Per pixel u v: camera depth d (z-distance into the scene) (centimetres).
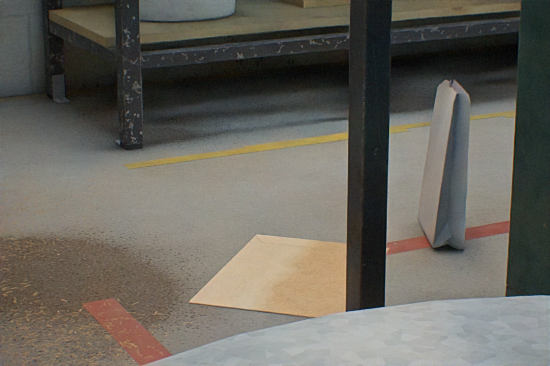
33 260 203.4
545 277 159.5
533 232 160.5
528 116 158.2
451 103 208.2
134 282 194.3
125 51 259.5
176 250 207.9
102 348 171.1
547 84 153.9
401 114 295.2
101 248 208.8
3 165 255.3
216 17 289.2
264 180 245.2
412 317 47.6
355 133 166.2
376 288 172.0
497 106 302.9
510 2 314.6
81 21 288.2
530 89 157.1
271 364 43.6
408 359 43.8
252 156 261.3
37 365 165.9
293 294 189.1
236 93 315.8
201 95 313.8
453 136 204.7
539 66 154.8
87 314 182.3
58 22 297.6
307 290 190.6
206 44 332.9
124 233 215.9
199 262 202.6
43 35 308.3
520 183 161.6
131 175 248.5
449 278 195.8
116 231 216.9
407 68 344.4
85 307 184.6
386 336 45.9
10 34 308.4
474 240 212.3
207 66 334.7
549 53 152.7
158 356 168.6
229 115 294.3
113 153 263.6
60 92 310.0
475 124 286.4
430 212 211.0
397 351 44.5
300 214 225.5
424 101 307.6
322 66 346.7
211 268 200.1
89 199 233.9
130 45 259.7
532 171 159.0
